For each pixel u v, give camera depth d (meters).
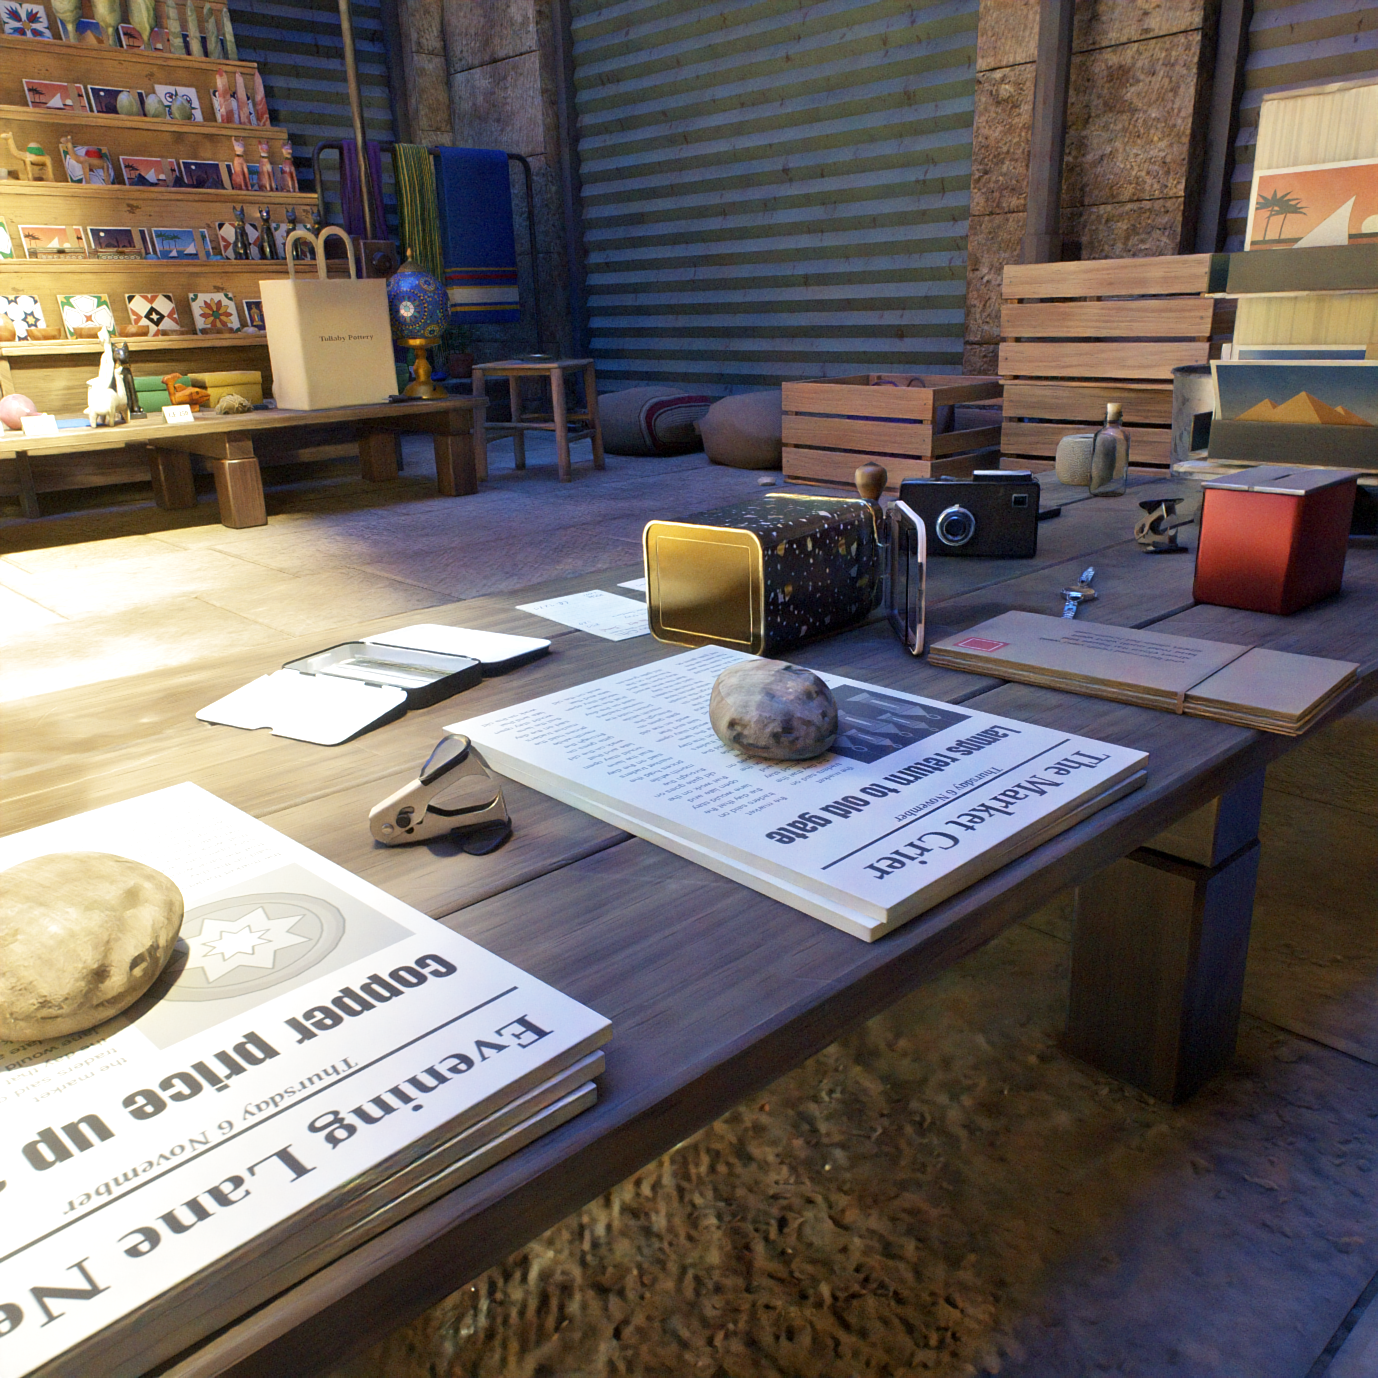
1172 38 2.773
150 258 3.209
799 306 3.919
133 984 0.375
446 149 4.170
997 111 3.122
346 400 2.934
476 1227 0.326
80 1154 0.319
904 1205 0.662
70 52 3.327
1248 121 2.815
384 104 4.787
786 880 0.479
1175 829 0.694
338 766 0.637
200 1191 0.304
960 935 0.471
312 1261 0.302
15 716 0.736
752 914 0.469
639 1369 0.568
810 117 3.716
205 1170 0.311
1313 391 1.030
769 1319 0.593
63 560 2.489
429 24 4.710
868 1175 0.685
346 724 0.691
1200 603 0.905
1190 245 2.901
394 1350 0.584
